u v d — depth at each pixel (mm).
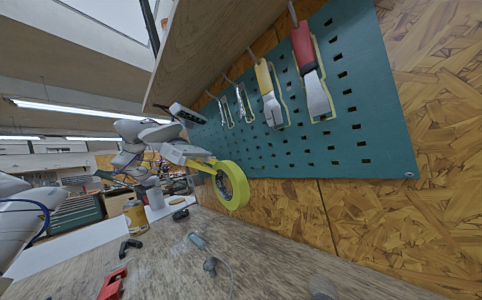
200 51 276
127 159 479
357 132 176
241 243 316
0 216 199
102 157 2953
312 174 229
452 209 145
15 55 1077
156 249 344
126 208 430
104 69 1349
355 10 156
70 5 1055
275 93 247
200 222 463
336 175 203
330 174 209
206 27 229
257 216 374
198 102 477
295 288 195
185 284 229
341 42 170
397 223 177
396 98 148
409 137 147
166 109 519
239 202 169
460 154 135
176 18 208
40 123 2264
